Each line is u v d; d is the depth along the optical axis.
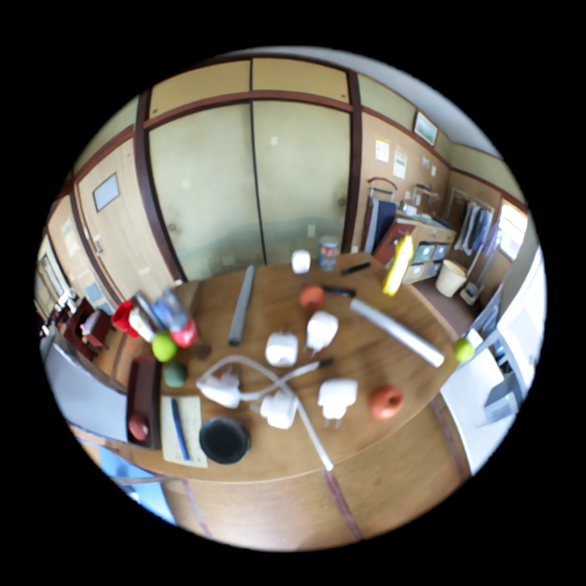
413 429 0.527
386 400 0.178
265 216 1.146
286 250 1.421
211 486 0.328
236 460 0.135
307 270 0.533
